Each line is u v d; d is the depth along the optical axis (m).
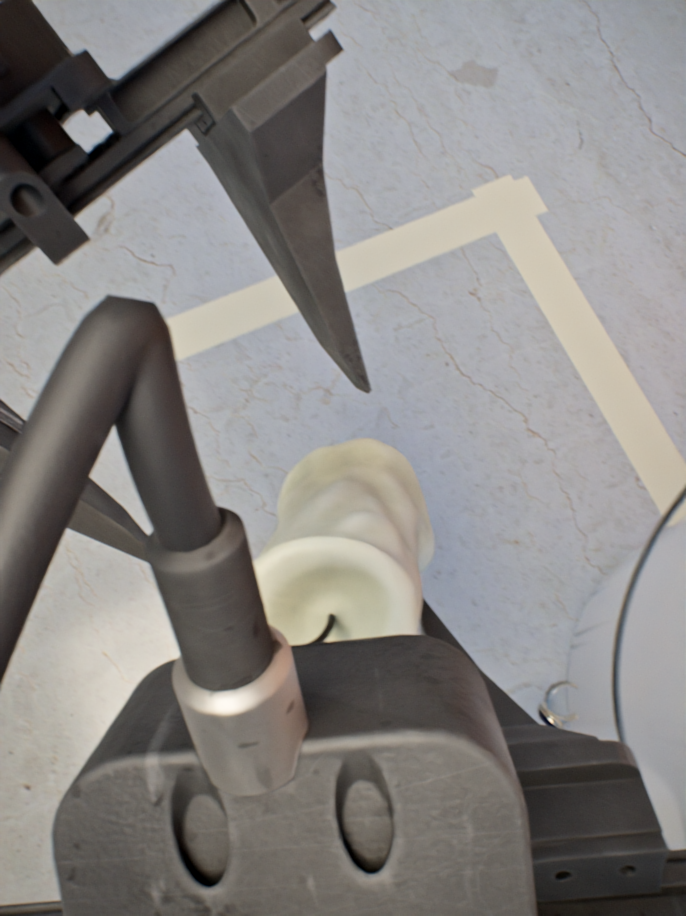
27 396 0.500
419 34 0.582
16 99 0.146
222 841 0.077
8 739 0.441
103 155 0.176
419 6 0.590
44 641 0.456
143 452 0.053
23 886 0.420
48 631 0.458
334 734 0.073
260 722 0.067
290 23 0.172
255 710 0.066
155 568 0.060
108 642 0.456
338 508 0.208
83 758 0.438
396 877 0.074
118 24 0.585
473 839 0.073
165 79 0.179
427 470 0.485
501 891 0.074
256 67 0.173
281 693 0.068
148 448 0.052
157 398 0.051
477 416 0.496
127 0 0.592
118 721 0.085
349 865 0.074
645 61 0.574
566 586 0.465
